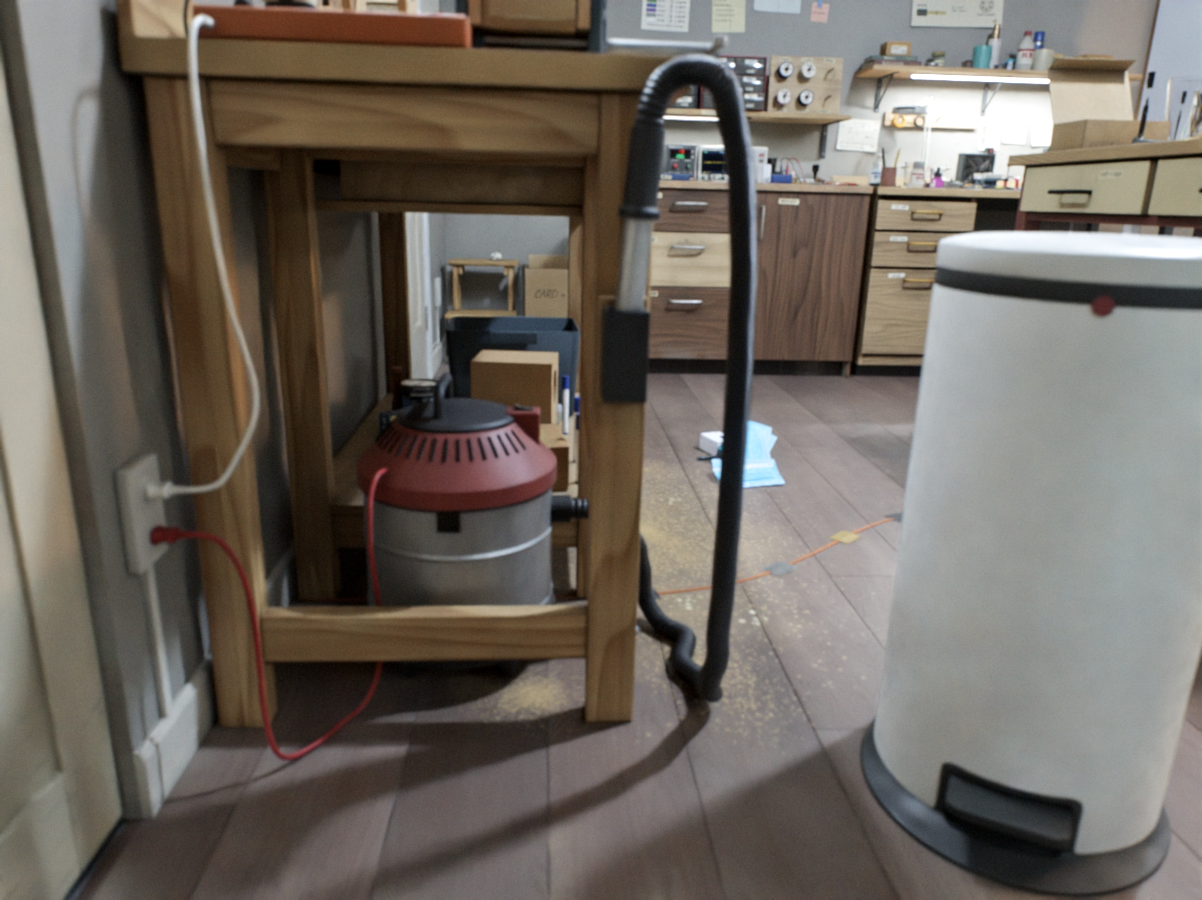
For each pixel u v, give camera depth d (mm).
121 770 994
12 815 807
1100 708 919
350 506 1525
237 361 1061
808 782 1111
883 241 3534
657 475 2333
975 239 925
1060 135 2059
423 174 1421
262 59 934
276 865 950
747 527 1976
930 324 1010
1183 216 1733
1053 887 940
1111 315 814
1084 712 922
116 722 976
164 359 1063
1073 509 870
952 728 1000
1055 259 829
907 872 965
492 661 1262
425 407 1280
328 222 1858
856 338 3719
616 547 1148
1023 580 911
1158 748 955
